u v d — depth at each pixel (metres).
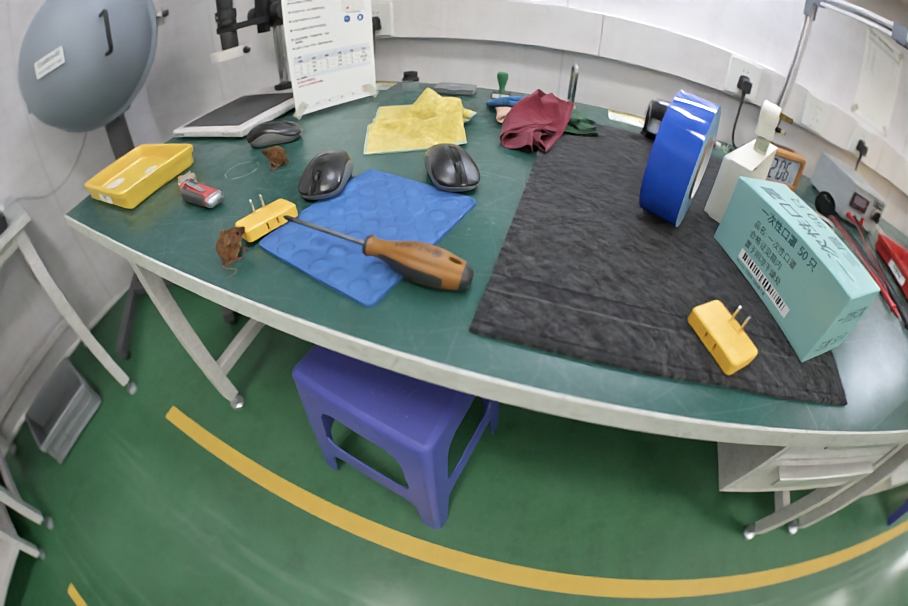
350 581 0.620
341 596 0.587
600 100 0.755
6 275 0.655
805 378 0.202
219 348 1.124
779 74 0.489
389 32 0.763
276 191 0.432
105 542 0.510
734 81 0.553
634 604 0.527
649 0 0.561
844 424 0.159
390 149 0.513
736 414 0.197
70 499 0.558
